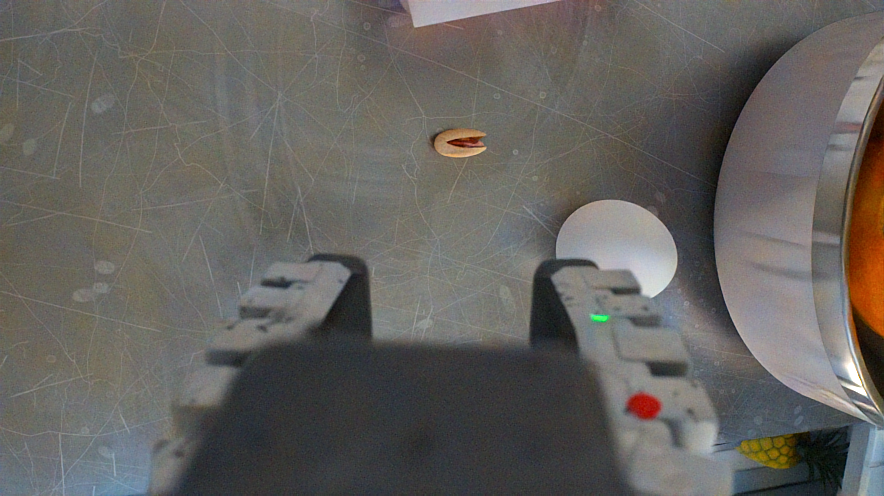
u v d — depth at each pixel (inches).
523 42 10.23
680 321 11.86
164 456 2.97
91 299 8.83
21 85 8.21
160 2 8.60
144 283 9.02
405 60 9.71
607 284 4.63
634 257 8.88
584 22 10.50
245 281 9.44
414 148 9.93
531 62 10.32
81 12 8.31
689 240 11.68
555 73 10.46
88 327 8.87
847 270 8.41
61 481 9.00
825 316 8.94
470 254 10.44
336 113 9.52
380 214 9.91
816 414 13.31
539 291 4.85
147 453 9.33
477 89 10.11
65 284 8.70
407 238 10.09
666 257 8.89
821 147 8.84
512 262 10.67
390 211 9.95
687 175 11.48
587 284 4.66
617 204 9.59
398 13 9.59
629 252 8.92
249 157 9.23
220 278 9.33
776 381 12.81
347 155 9.65
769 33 11.65
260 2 8.99
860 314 8.97
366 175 9.77
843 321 8.64
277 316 4.25
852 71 8.88
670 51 11.05
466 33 9.94
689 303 11.87
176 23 8.70
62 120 8.43
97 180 8.66
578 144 10.75
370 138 9.71
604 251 9.12
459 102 10.05
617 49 10.74
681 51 11.12
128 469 9.27
